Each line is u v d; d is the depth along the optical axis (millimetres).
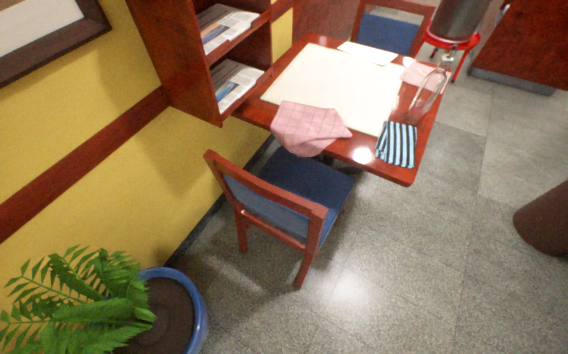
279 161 1268
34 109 598
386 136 979
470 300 1329
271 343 1239
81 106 685
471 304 1318
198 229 1537
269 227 1115
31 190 658
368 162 918
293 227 900
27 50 530
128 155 883
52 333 482
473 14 1940
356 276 1410
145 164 968
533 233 1446
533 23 1948
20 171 625
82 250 663
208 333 1268
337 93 1138
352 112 1062
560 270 1404
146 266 1241
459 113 2147
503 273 1402
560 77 2092
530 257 1449
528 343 1215
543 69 2114
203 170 1331
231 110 900
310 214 679
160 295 1052
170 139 1029
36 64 547
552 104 2191
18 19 505
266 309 1325
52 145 663
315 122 1030
